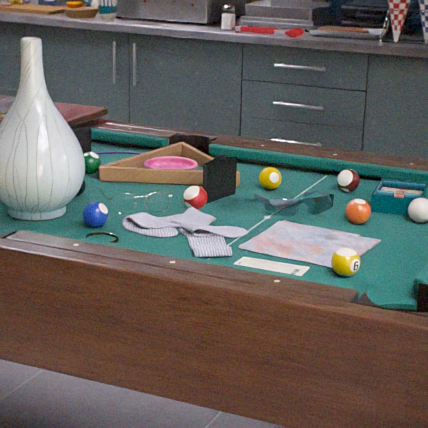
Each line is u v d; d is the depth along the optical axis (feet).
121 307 5.525
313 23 12.986
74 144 6.608
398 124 12.340
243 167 8.114
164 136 8.535
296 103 12.812
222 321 5.281
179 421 9.371
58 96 14.258
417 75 12.088
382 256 6.158
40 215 6.634
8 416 9.397
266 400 5.298
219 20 14.108
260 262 5.998
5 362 10.466
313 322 5.062
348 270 5.733
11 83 14.527
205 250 6.052
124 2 13.821
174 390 5.525
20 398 9.732
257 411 5.339
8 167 6.426
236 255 6.112
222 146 8.257
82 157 6.681
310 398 5.185
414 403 4.951
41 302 5.745
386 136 12.441
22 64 6.479
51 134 6.476
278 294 5.169
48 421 9.322
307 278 5.425
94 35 13.760
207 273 5.433
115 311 5.549
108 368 5.672
